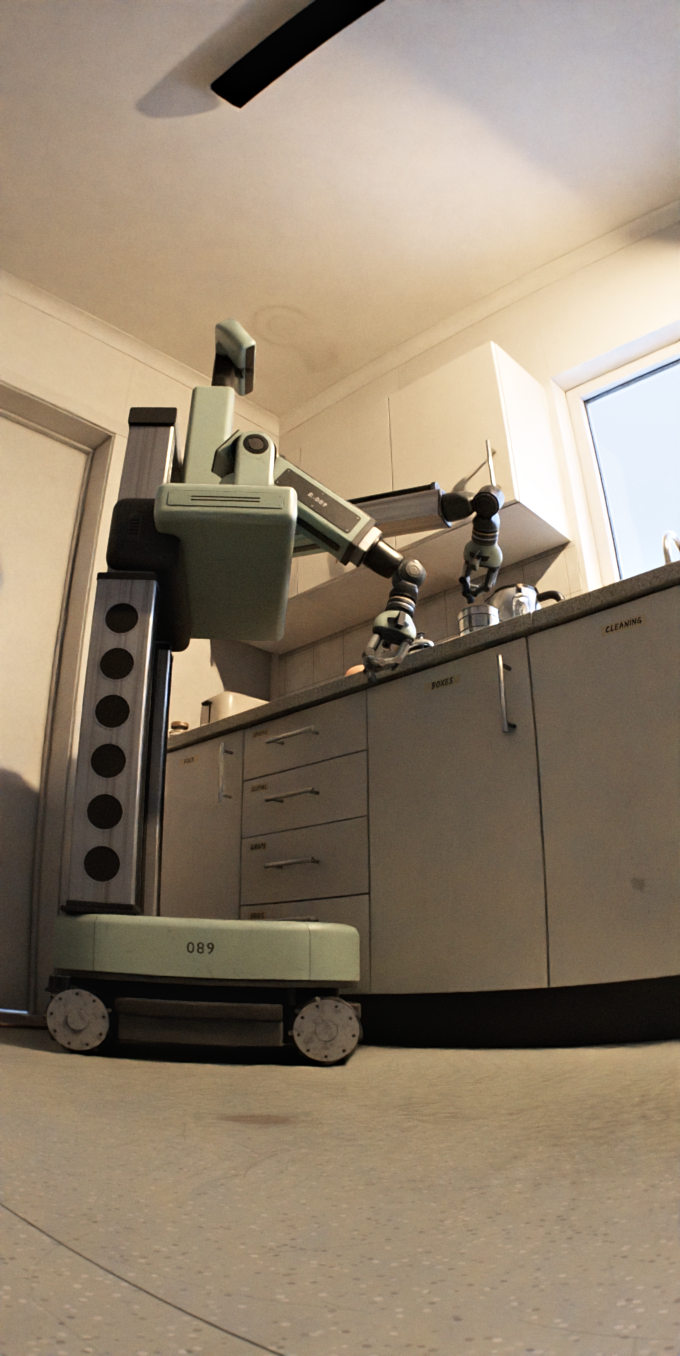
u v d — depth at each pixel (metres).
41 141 2.114
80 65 1.850
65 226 2.487
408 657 1.915
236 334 2.019
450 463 2.407
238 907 2.116
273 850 2.083
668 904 1.336
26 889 2.392
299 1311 0.248
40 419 2.820
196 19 1.740
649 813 1.417
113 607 1.576
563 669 1.638
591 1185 0.421
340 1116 0.765
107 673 1.524
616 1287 0.246
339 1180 0.486
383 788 1.886
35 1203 0.368
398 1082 1.047
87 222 2.483
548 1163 0.498
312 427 3.498
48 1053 1.212
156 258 2.681
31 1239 0.304
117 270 2.720
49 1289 0.243
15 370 2.670
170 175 2.322
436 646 1.864
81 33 1.734
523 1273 0.281
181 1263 0.301
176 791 2.448
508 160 2.264
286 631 3.003
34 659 2.648
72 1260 0.285
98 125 2.087
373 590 2.707
